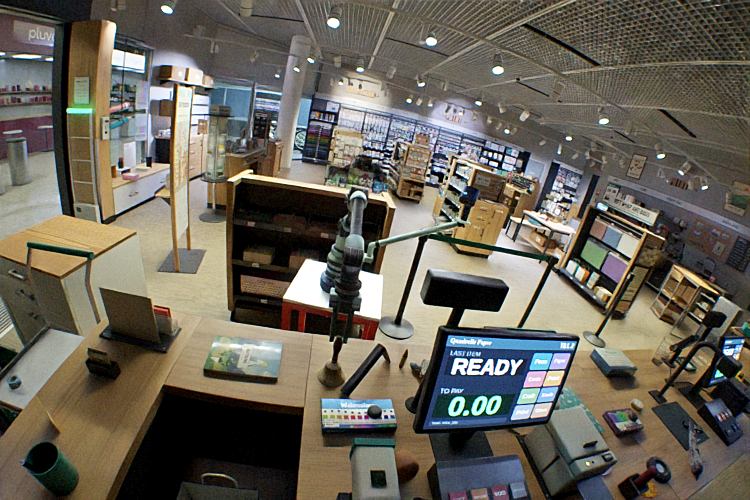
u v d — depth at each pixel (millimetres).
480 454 656
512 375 564
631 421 778
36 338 832
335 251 1218
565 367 592
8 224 2240
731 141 3092
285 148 7187
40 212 2714
